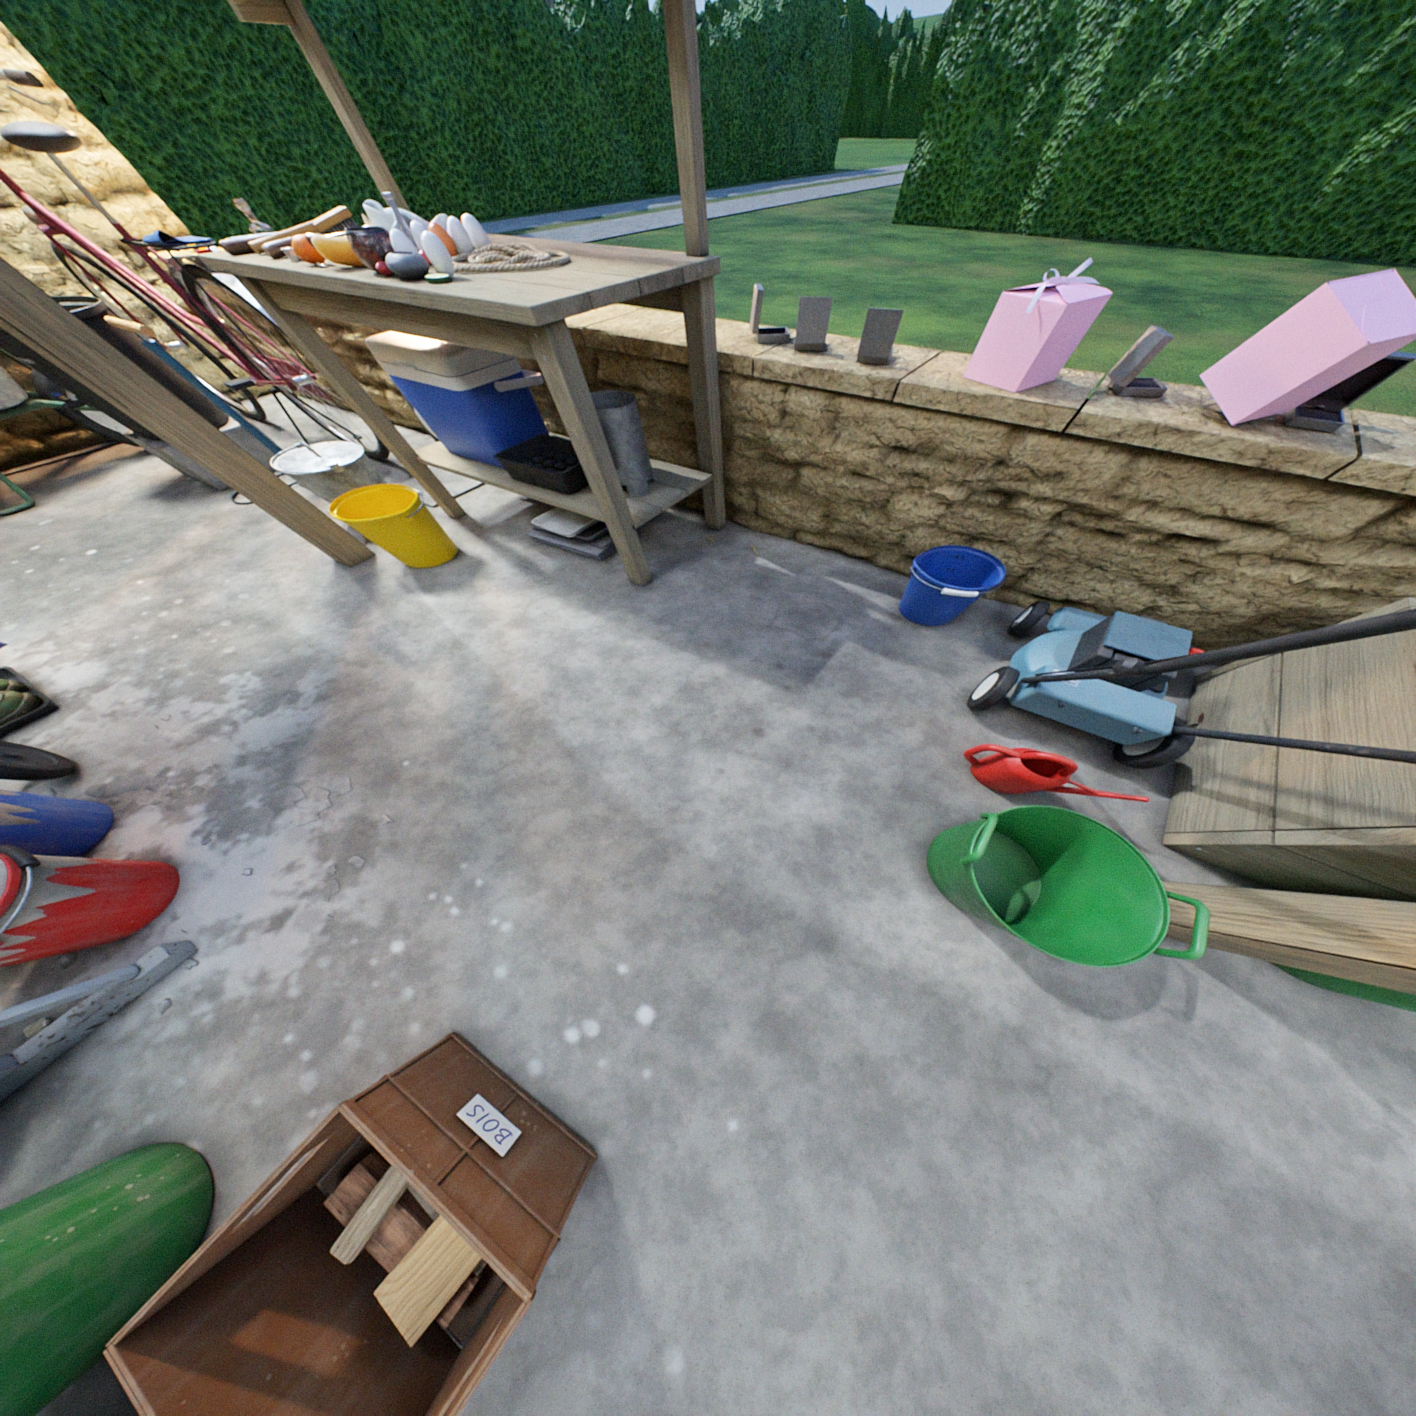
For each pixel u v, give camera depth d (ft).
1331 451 2.275
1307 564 2.816
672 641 3.971
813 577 4.499
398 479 5.776
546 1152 1.889
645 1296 1.778
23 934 2.099
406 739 3.375
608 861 2.816
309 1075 2.199
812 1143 2.039
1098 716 2.808
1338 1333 1.711
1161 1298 1.765
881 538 4.214
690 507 5.205
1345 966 1.696
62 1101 2.148
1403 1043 2.235
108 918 2.400
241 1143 2.055
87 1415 1.628
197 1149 2.044
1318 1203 1.914
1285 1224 1.879
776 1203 1.929
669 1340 1.715
